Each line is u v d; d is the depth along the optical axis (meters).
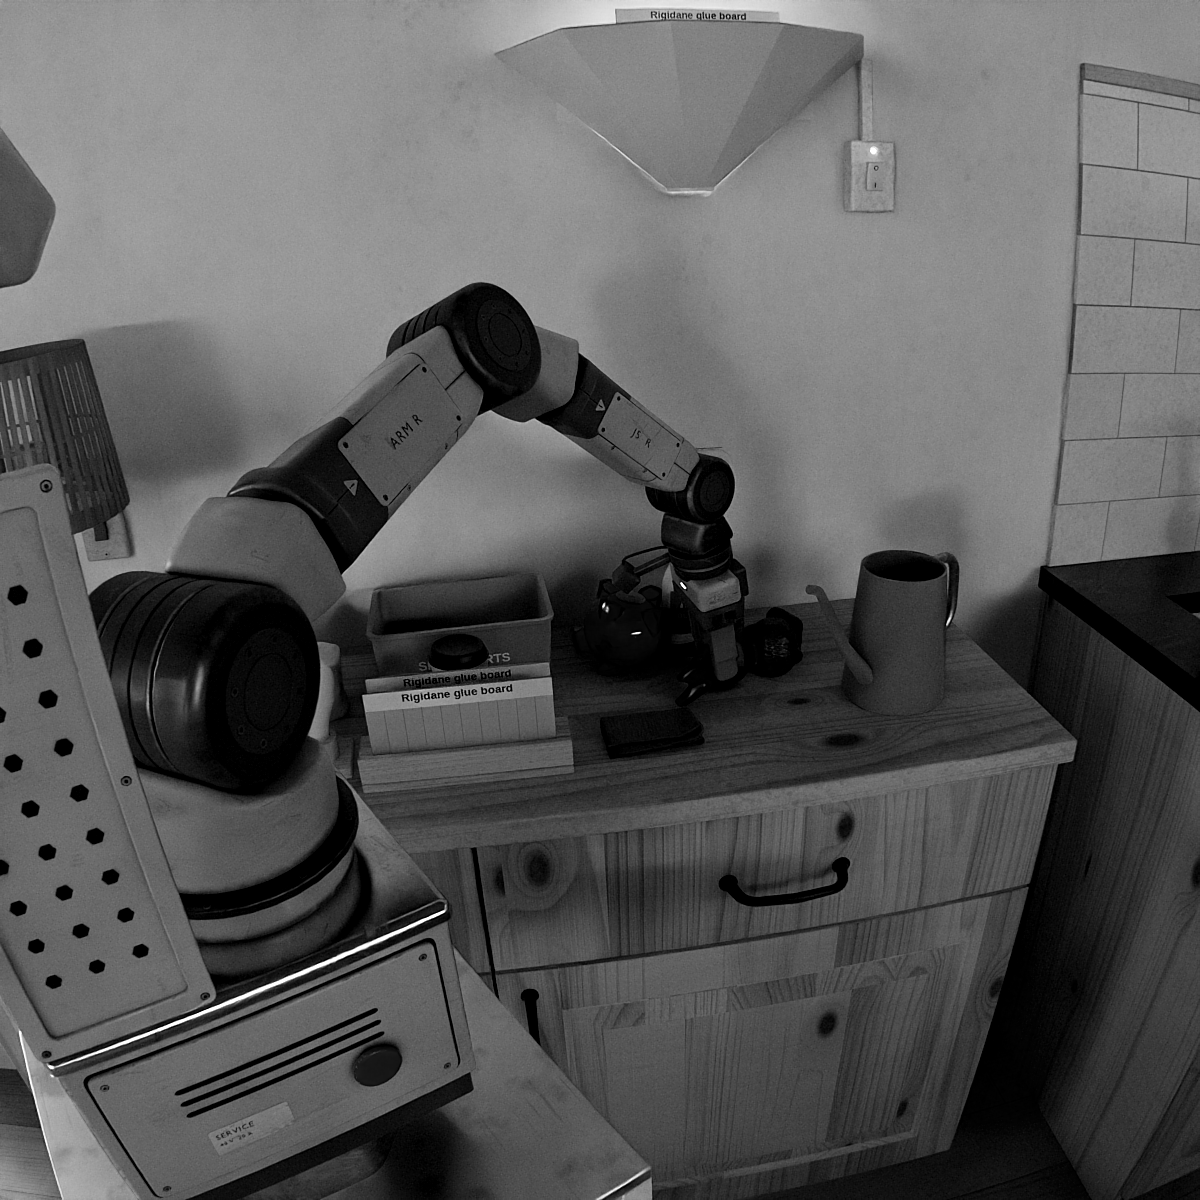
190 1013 0.459
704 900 0.989
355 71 0.999
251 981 0.482
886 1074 1.170
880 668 1.036
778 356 1.206
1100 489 1.341
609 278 1.138
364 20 0.977
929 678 1.035
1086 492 1.339
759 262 1.155
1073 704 1.334
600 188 1.094
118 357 1.080
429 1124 0.644
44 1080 0.648
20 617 0.358
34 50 0.914
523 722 0.955
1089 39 1.087
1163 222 1.192
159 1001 0.445
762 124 1.002
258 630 0.493
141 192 1.010
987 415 1.279
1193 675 1.044
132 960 0.431
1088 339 1.245
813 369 1.219
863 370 1.229
